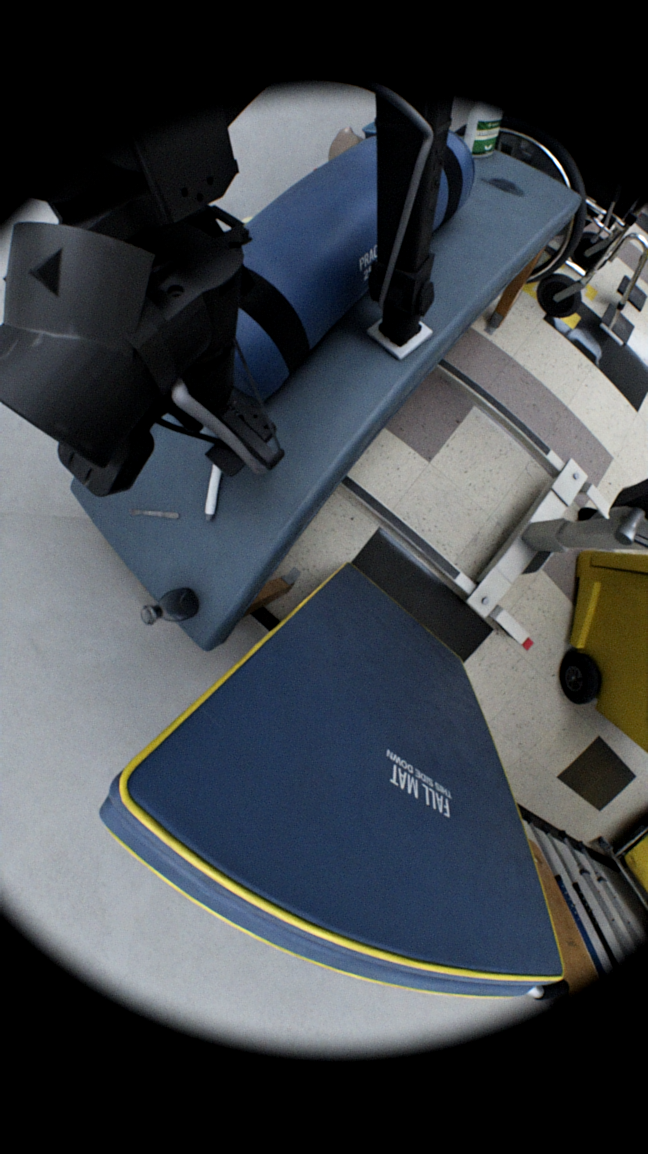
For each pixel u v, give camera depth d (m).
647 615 0.517
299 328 0.285
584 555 0.782
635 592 0.556
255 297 0.233
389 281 0.219
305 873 0.140
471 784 0.345
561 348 0.740
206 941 0.158
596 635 0.721
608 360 0.704
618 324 0.569
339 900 0.132
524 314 0.746
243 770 0.184
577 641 0.787
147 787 0.129
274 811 0.170
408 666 0.566
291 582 0.952
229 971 0.138
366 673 0.434
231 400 0.173
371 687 0.409
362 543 0.942
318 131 0.243
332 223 0.208
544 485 0.822
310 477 0.398
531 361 0.771
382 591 0.927
